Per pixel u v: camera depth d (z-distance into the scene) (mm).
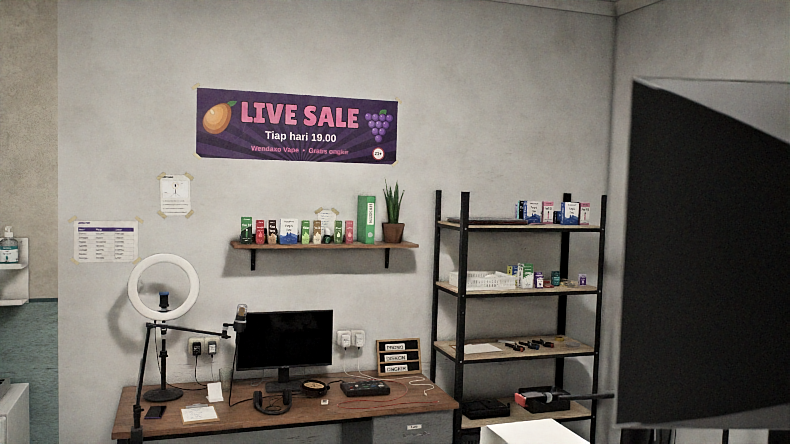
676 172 849
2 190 3120
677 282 848
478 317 3972
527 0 3915
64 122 3186
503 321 4028
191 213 3399
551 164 4062
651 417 885
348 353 3724
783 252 732
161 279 3377
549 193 4071
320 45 3557
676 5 3638
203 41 3365
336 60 3591
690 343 832
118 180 3280
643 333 898
